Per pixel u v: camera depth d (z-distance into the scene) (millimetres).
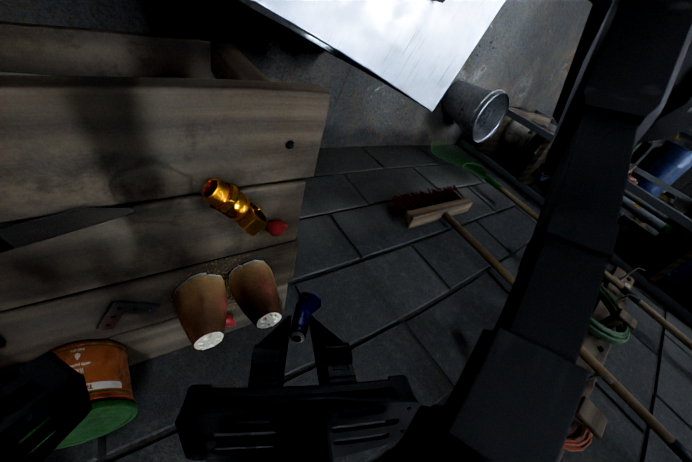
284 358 215
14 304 222
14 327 236
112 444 321
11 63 334
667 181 2566
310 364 505
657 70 78
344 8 340
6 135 147
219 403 149
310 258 700
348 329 580
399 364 546
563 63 1771
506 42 1306
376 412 156
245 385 439
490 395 66
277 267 436
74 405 115
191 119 215
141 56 430
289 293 606
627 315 659
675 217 931
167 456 333
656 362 740
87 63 391
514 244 1020
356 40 383
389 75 461
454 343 618
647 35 77
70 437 271
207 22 641
